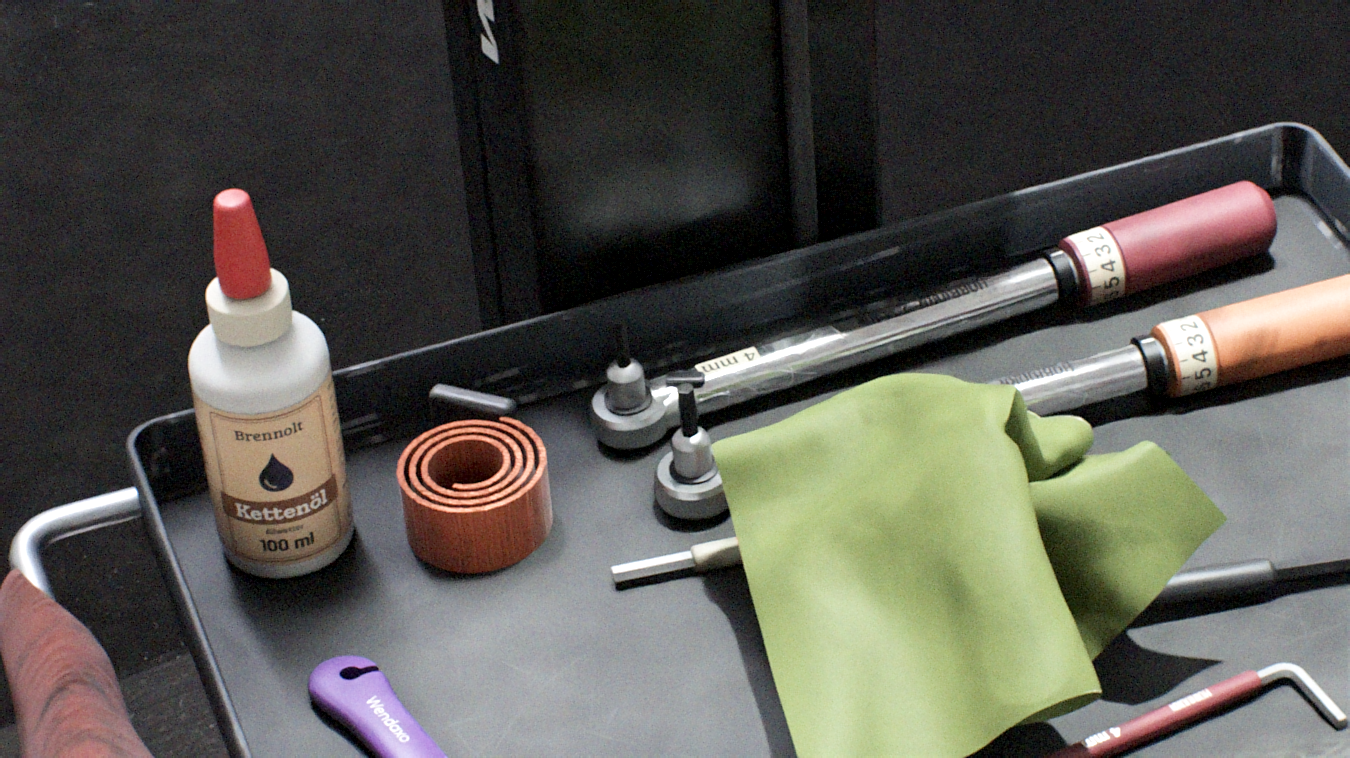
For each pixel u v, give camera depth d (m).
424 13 3.285
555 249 1.294
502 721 1.178
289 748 1.176
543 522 1.239
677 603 1.215
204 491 1.273
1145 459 1.149
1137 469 1.149
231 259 1.173
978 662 1.130
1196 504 1.152
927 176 3.054
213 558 1.247
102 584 2.740
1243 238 1.315
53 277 3.029
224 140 3.159
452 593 1.226
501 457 1.242
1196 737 1.153
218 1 3.322
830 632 1.149
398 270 3.005
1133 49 3.172
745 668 1.189
